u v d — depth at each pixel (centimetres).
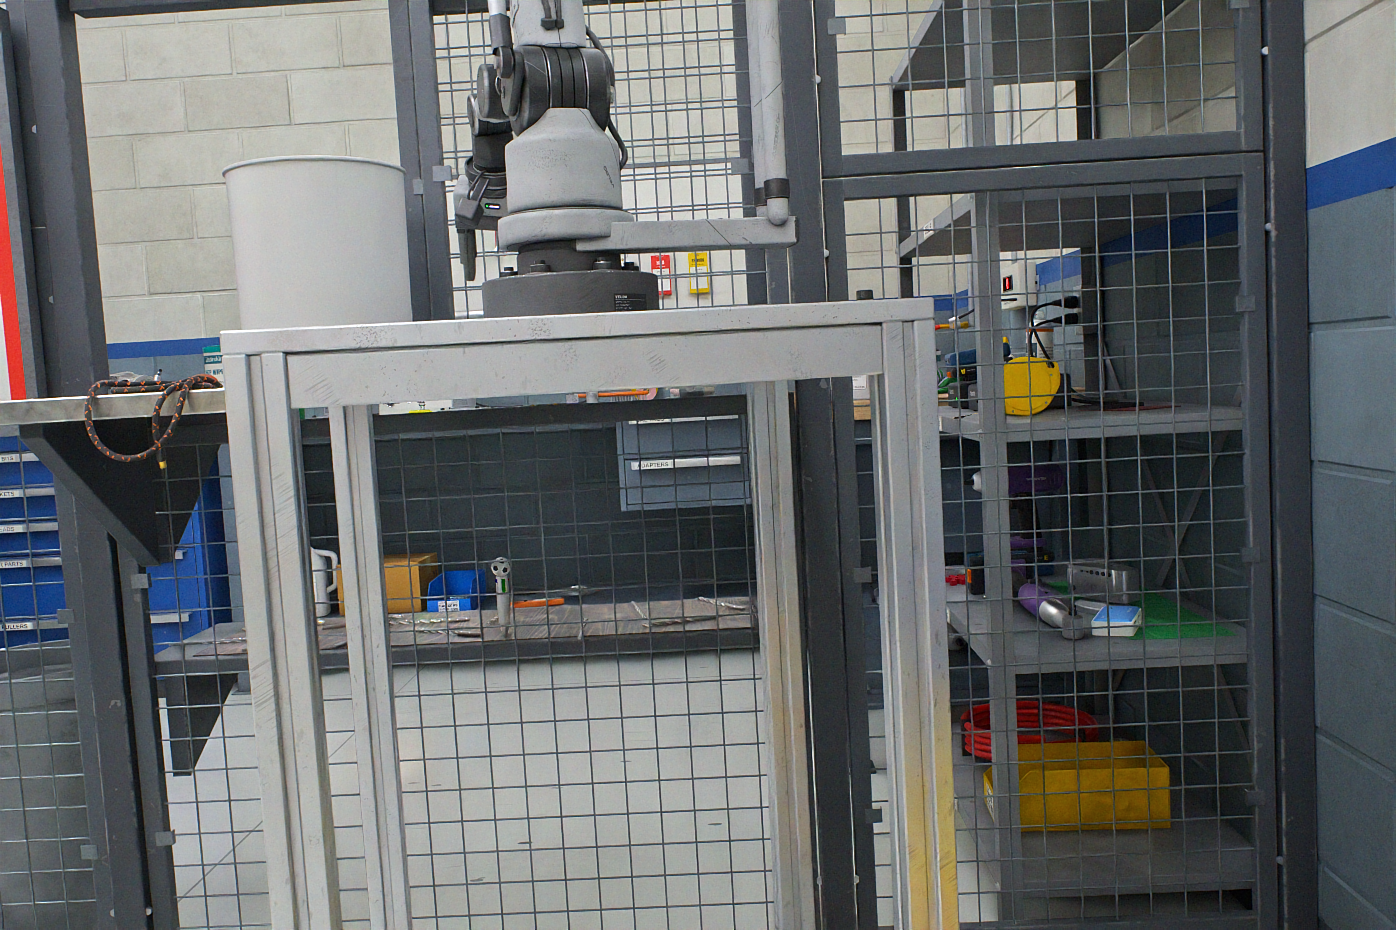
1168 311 223.5
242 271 148.8
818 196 169.4
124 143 439.3
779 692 132.4
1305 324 169.2
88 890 198.4
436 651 180.6
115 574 177.2
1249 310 170.3
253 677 78.4
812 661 174.8
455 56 170.6
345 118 436.6
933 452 85.6
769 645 131.8
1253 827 177.8
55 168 171.6
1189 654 183.9
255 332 77.0
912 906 87.8
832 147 170.0
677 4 430.5
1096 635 194.9
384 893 126.9
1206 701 215.4
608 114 102.2
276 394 77.5
